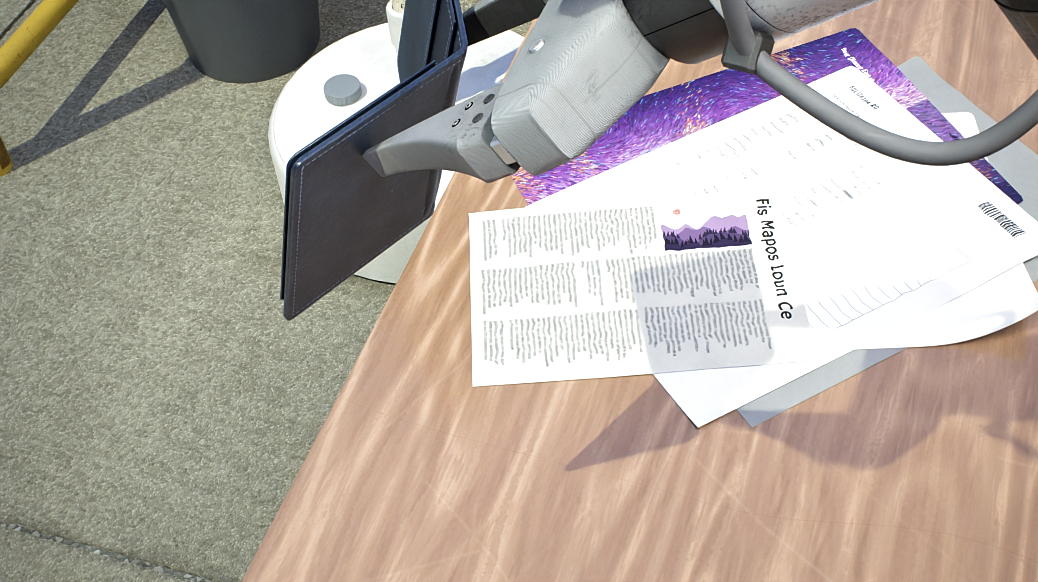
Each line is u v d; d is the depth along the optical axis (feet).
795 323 2.875
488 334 2.912
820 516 2.577
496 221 3.123
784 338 2.850
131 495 5.508
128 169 6.773
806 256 2.996
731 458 2.673
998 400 2.727
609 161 3.234
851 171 3.160
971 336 2.813
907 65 3.390
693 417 2.736
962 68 3.382
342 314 6.071
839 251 3.000
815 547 2.535
